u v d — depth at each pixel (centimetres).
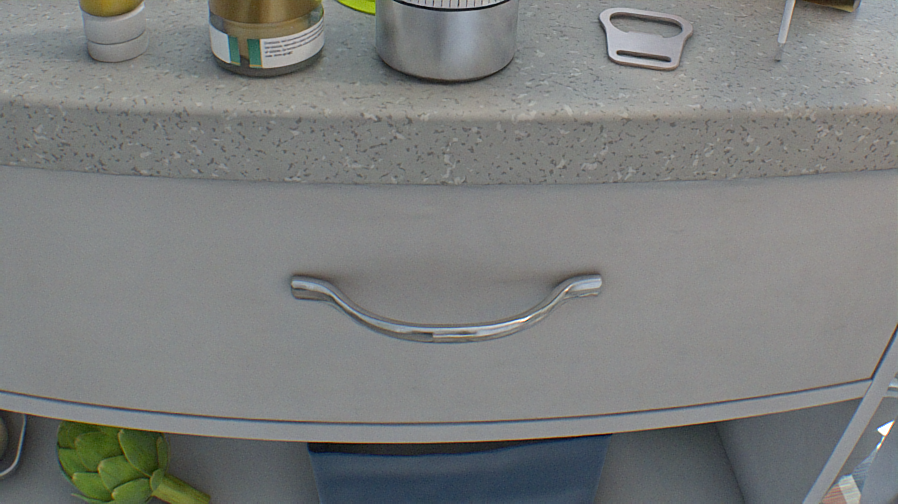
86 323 34.8
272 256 34.3
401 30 31.6
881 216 39.0
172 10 36.1
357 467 52.7
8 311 33.9
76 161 28.8
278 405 38.8
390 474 53.9
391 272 35.6
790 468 55.1
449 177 31.6
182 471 58.8
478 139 31.0
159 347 36.0
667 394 42.7
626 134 32.0
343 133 30.0
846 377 45.2
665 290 38.7
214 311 35.3
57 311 34.2
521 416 41.7
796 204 37.5
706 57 36.9
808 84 35.2
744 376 43.1
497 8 31.9
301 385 38.3
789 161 34.0
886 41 40.5
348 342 37.3
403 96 31.1
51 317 34.3
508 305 37.5
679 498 62.8
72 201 31.6
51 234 32.2
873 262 40.6
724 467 66.2
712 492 63.5
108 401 37.5
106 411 37.7
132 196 31.9
